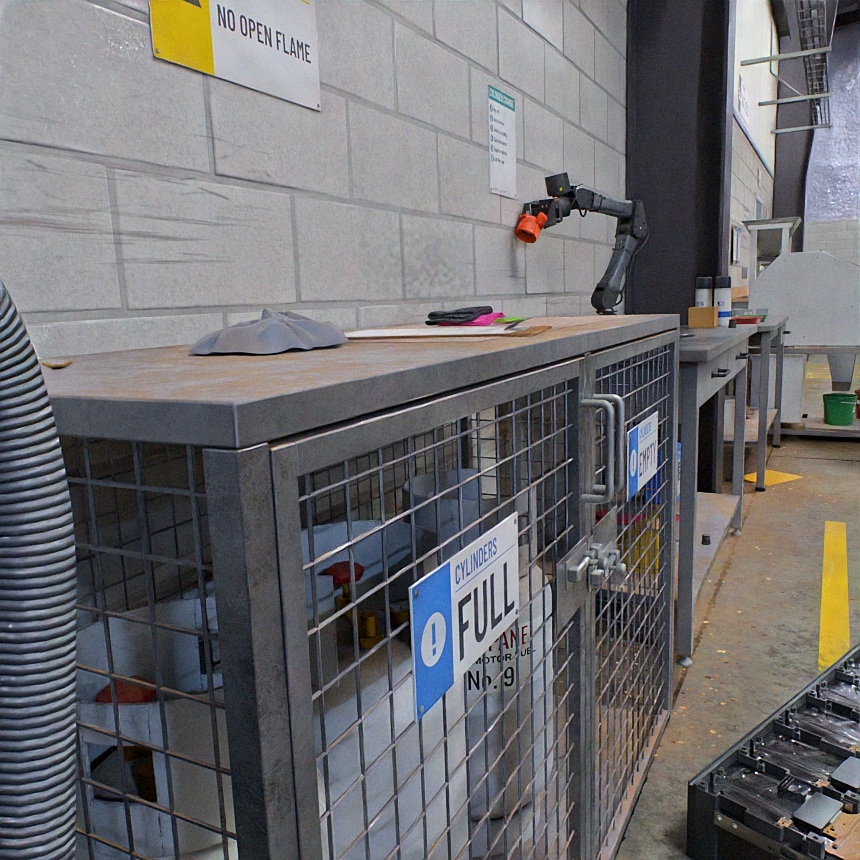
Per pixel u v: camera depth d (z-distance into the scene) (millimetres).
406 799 1038
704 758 1756
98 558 563
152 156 1139
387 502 1801
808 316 5257
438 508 733
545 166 2645
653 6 3545
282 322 916
